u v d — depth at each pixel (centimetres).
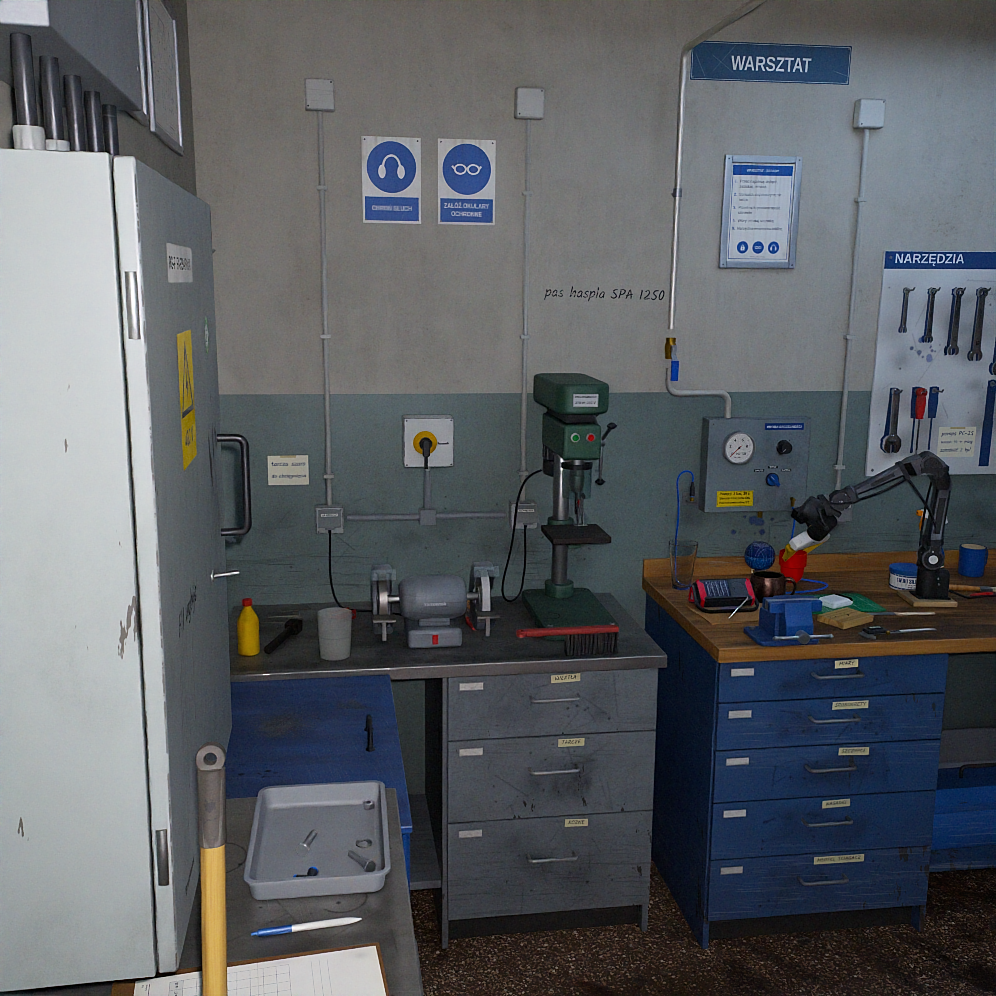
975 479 354.9
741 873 292.9
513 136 310.1
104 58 117.8
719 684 280.7
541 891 295.8
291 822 165.2
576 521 336.3
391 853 157.1
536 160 312.4
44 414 95.4
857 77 322.3
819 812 292.9
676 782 316.8
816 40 318.2
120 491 97.7
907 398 344.0
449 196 310.4
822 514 320.4
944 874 338.0
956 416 347.9
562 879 296.0
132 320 94.7
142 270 94.6
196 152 297.7
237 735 227.2
